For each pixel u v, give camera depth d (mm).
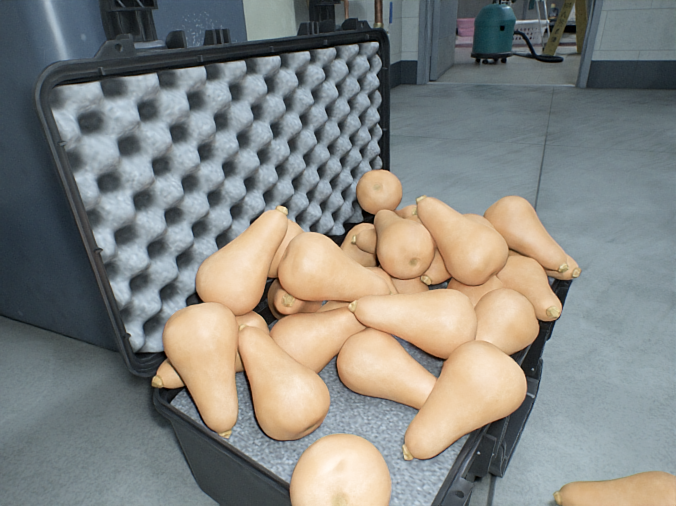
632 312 774
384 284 472
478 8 7669
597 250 968
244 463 375
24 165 607
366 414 437
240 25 776
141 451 565
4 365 717
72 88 348
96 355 730
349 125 659
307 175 606
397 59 3001
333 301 518
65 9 502
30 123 564
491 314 453
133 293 442
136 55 372
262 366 406
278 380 389
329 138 625
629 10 2491
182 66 439
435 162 1553
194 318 395
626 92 2545
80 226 368
